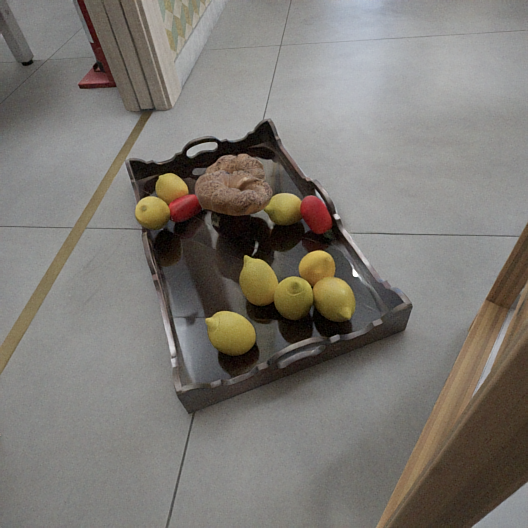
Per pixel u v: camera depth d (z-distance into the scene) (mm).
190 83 1257
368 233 755
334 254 711
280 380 585
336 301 579
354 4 1545
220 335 556
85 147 1076
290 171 882
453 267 681
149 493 507
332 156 925
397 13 1438
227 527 473
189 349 619
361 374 577
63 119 1195
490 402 146
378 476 490
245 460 519
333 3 1577
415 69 1151
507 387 137
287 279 597
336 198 829
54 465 543
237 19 1581
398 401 546
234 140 945
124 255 791
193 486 506
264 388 580
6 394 621
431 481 200
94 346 660
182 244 771
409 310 571
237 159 866
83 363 641
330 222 720
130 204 894
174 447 540
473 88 1049
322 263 622
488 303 531
